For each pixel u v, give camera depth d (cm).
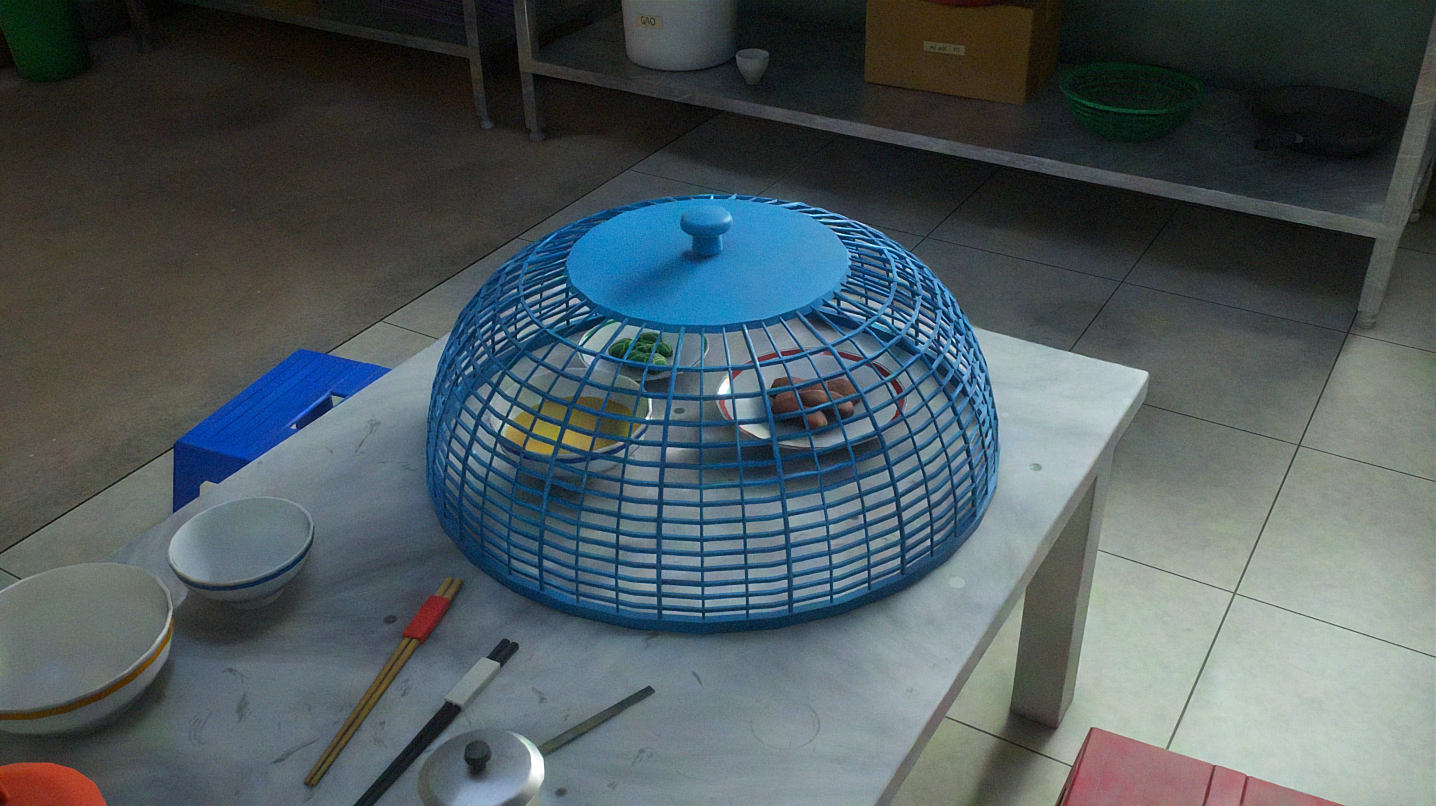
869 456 108.3
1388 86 271.7
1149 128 256.4
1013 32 272.1
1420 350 232.7
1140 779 121.2
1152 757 123.3
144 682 98.5
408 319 249.8
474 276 263.9
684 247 121.2
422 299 256.3
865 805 94.1
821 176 301.0
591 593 110.1
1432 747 157.8
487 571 115.7
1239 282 255.1
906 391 111.4
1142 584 183.1
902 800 152.9
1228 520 194.4
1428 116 217.9
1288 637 173.8
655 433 133.6
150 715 102.8
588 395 132.2
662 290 115.4
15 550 194.6
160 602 104.8
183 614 112.4
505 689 104.3
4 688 102.0
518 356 113.3
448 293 258.2
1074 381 140.0
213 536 115.6
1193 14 284.7
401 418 136.8
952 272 260.9
